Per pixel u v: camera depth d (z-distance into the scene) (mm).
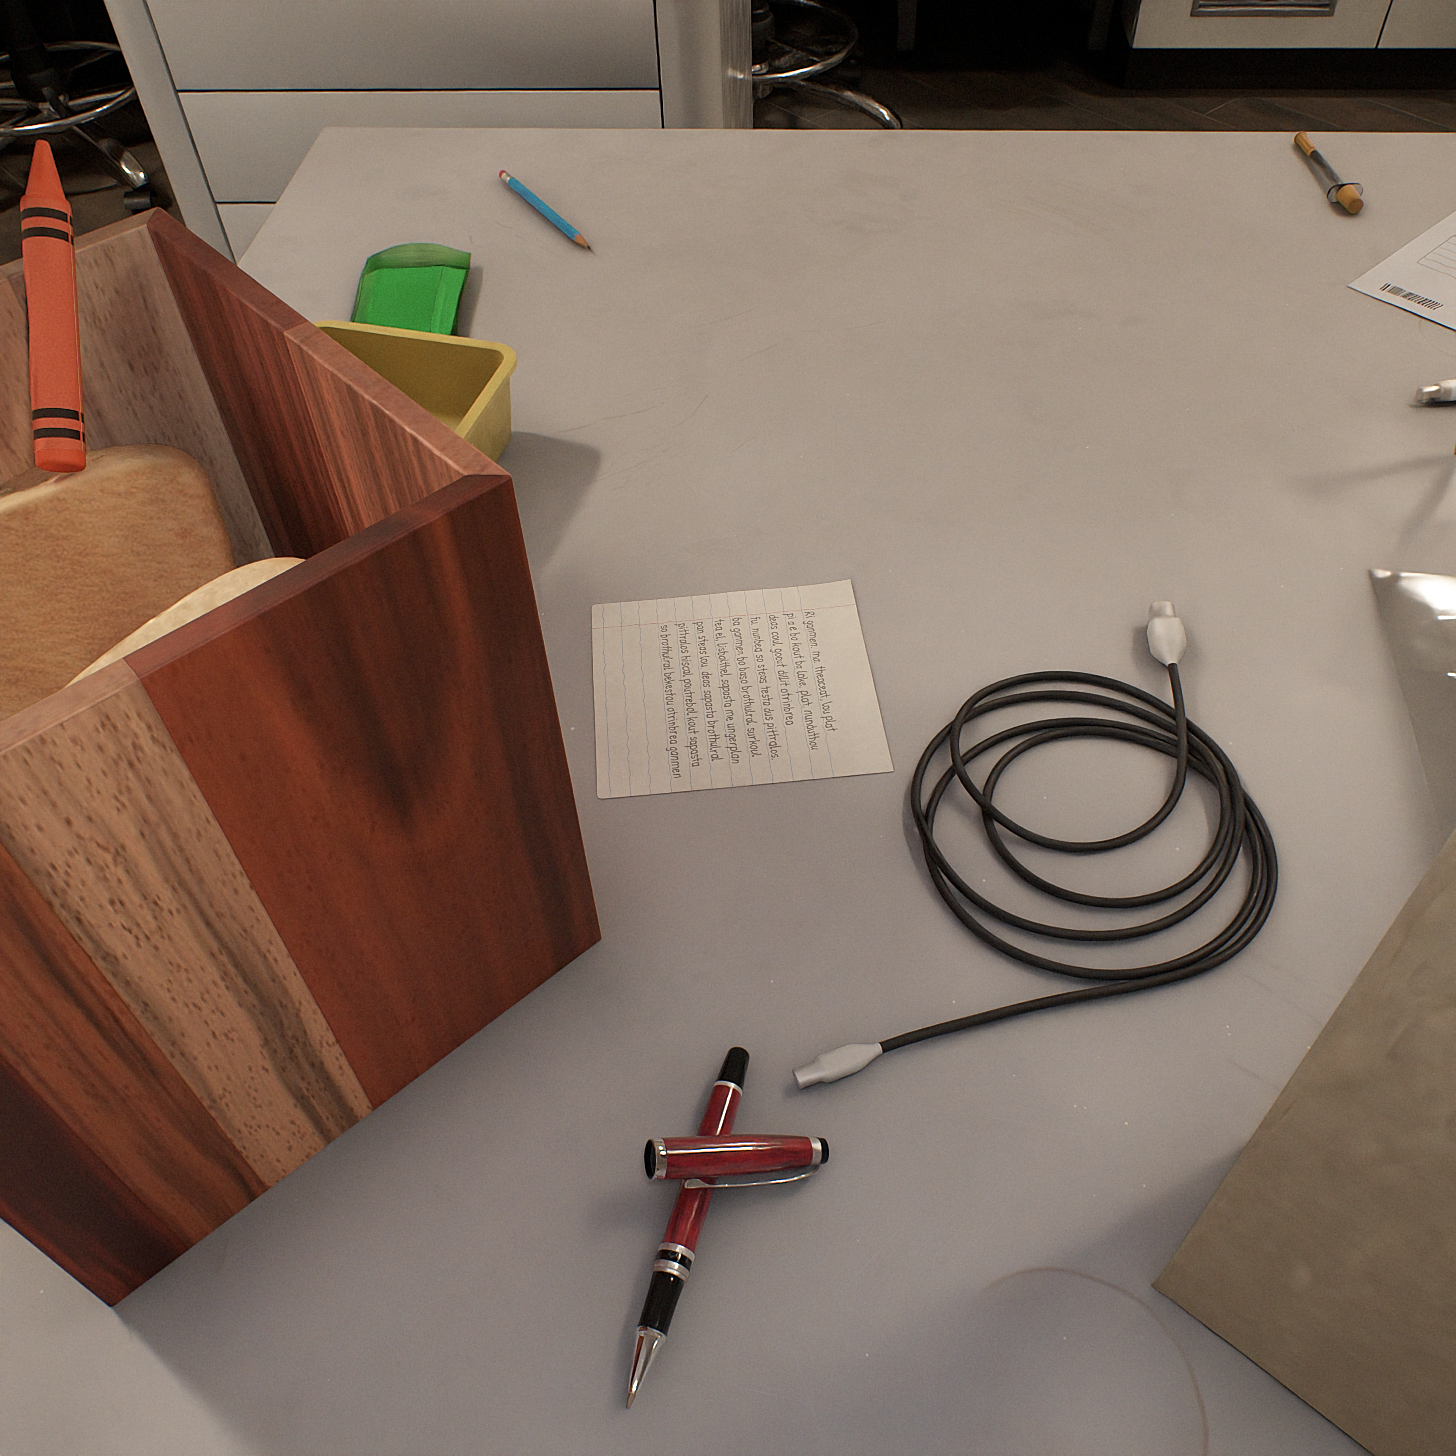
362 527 418
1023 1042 461
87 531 406
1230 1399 384
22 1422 390
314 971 386
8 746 274
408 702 349
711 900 505
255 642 302
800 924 496
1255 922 485
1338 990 470
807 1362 394
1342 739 547
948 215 848
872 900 502
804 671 583
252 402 437
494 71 1570
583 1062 461
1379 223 824
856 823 527
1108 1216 420
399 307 764
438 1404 390
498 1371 395
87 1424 389
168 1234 410
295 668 315
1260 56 2708
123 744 293
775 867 514
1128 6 2708
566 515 660
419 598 330
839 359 744
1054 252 813
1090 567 622
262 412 434
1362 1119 315
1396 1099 305
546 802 419
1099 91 2777
